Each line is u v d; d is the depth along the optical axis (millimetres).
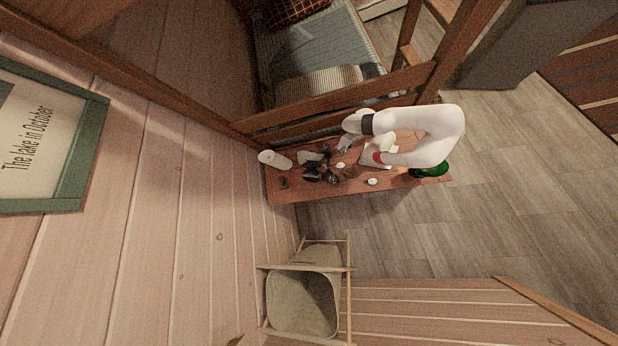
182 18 801
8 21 294
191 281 496
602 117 978
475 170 1099
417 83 629
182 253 496
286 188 947
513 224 969
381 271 1103
